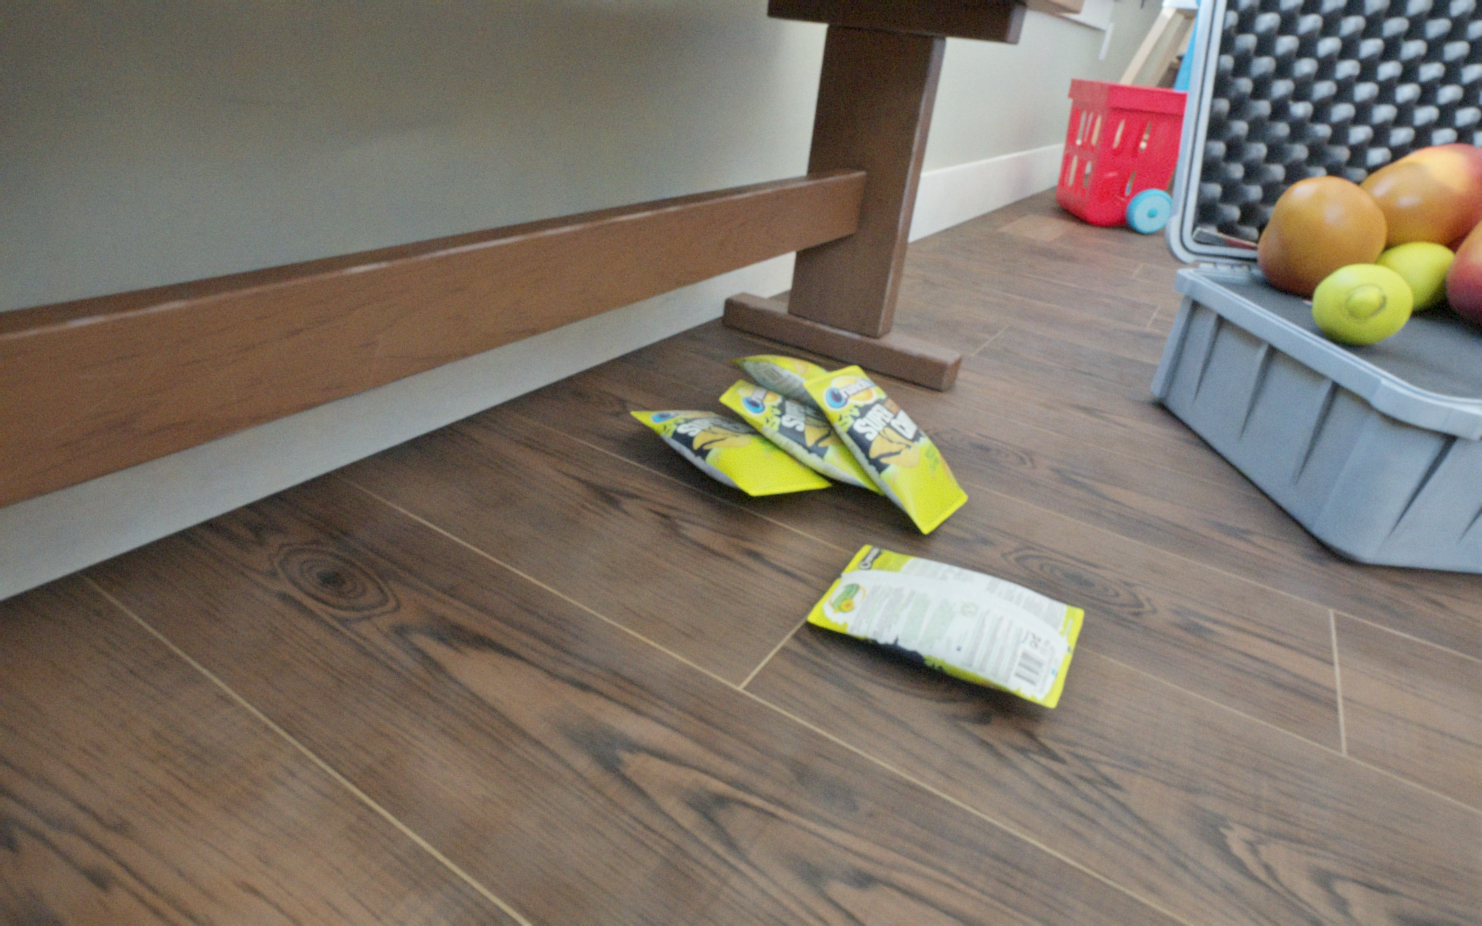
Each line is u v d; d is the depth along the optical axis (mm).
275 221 587
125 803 390
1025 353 1138
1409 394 638
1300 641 604
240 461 607
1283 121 984
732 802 427
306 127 584
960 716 500
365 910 356
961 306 1317
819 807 430
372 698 464
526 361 839
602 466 732
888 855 408
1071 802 449
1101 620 602
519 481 694
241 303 376
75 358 327
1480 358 778
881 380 989
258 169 565
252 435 609
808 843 410
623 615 553
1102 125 2026
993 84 1905
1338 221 851
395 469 690
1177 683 547
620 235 595
